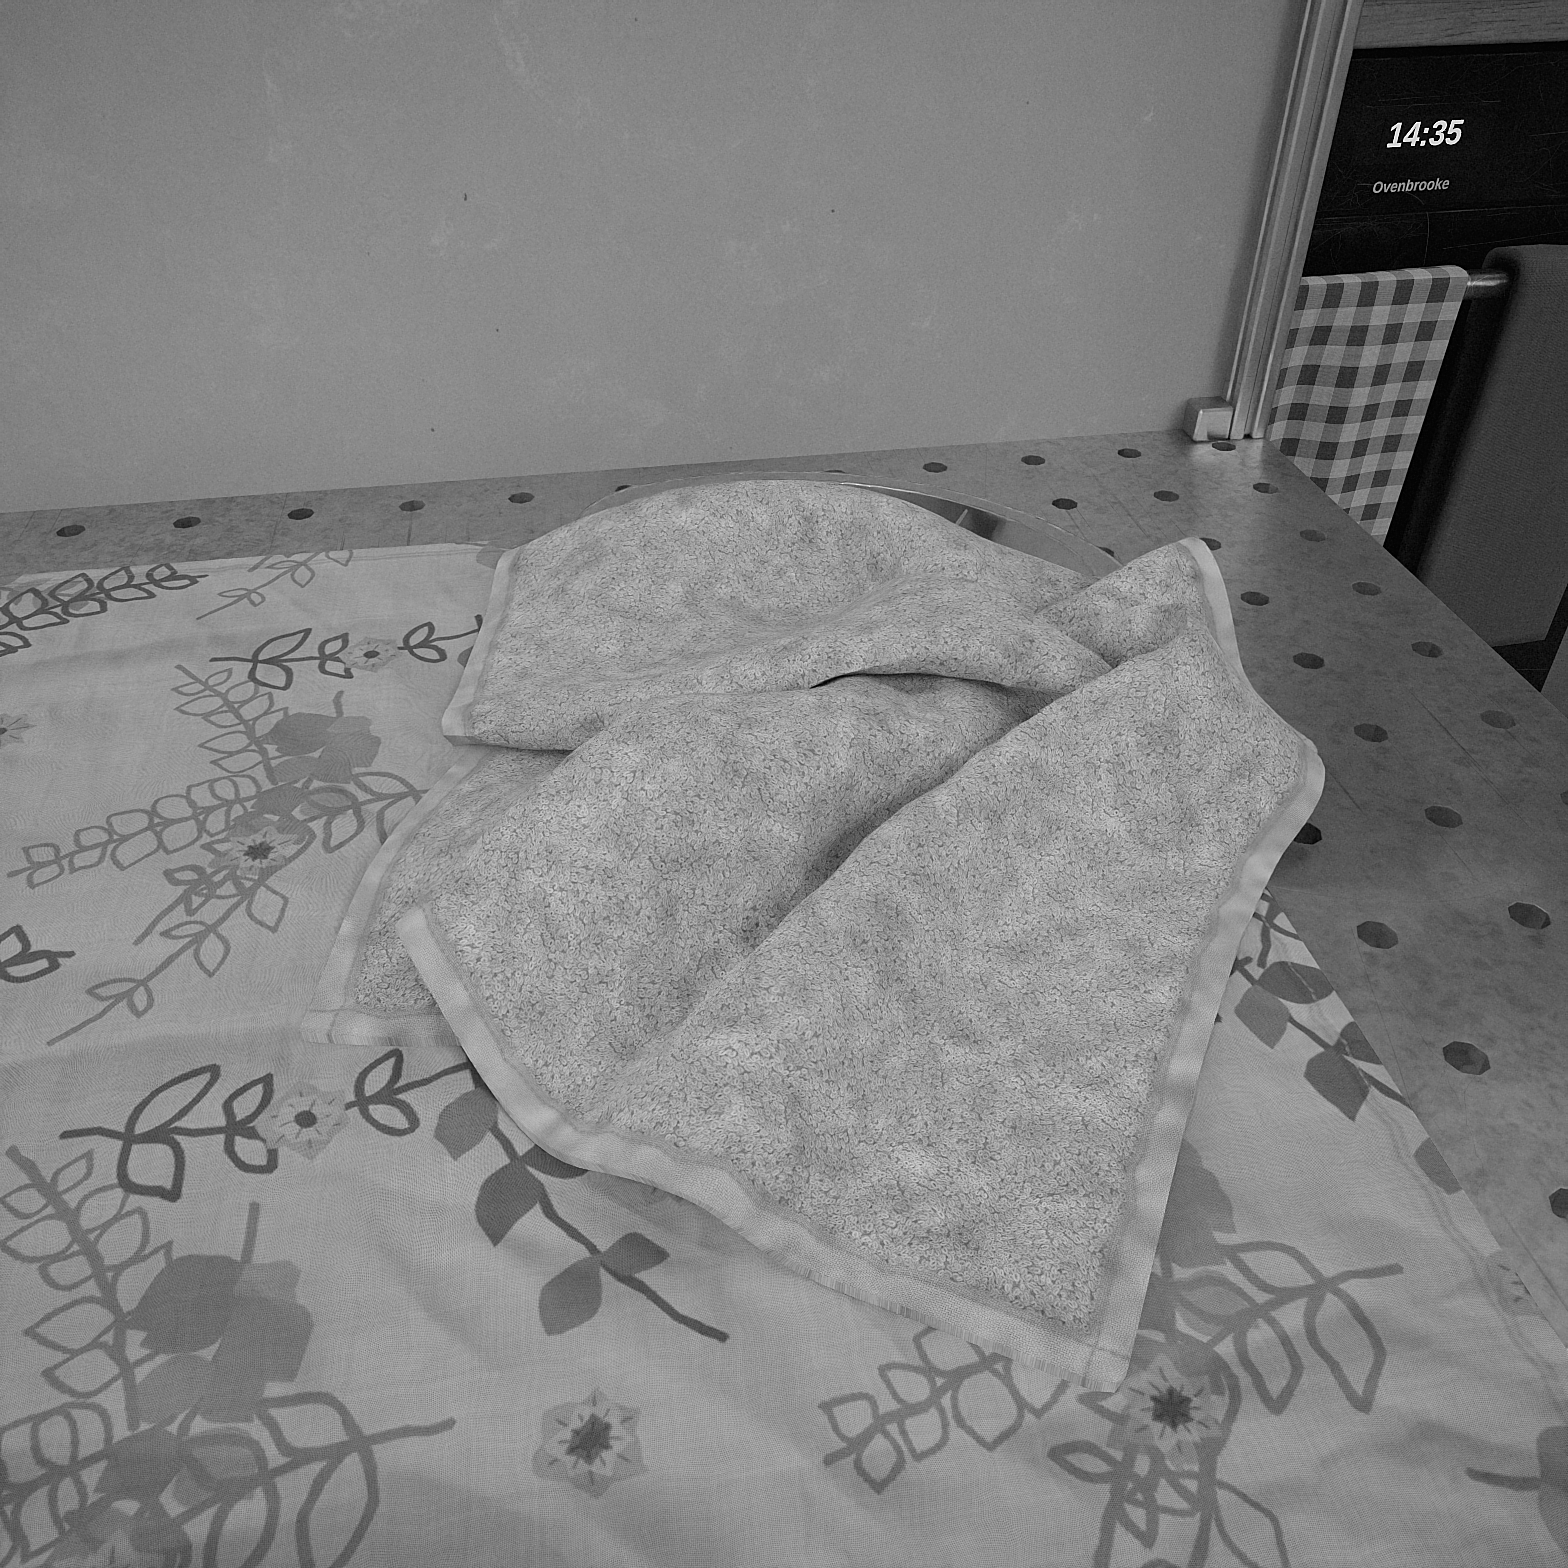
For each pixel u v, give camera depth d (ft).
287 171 1.901
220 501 2.157
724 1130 1.094
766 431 2.258
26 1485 0.947
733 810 1.295
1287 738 1.473
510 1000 1.215
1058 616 1.623
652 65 1.898
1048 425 2.340
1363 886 1.445
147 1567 0.905
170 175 1.879
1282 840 1.454
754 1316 1.049
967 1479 0.952
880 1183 1.128
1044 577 1.755
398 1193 1.137
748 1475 0.954
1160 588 1.649
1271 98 2.069
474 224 1.985
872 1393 1.001
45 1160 1.162
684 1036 1.166
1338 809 1.548
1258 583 1.957
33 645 1.813
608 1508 0.936
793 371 2.203
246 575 1.963
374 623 1.859
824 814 1.354
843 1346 1.030
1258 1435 0.977
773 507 1.825
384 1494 0.943
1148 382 2.323
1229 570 1.987
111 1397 0.997
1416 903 1.424
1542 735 1.663
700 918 1.284
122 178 1.871
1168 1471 0.957
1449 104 3.222
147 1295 1.062
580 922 1.239
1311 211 2.122
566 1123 1.169
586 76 1.892
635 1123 1.121
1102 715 1.415
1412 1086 1.232
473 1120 1.196
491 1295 1.063
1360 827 1.523
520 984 1.220
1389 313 3.291
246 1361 1.020
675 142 1.964
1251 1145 1.177
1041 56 1.977
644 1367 1.017
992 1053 1.240
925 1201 1.116
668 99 1.928
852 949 1.239
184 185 1.890
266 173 1.898
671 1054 1.158
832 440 2.288
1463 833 1.515
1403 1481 0.952
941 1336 1.037
